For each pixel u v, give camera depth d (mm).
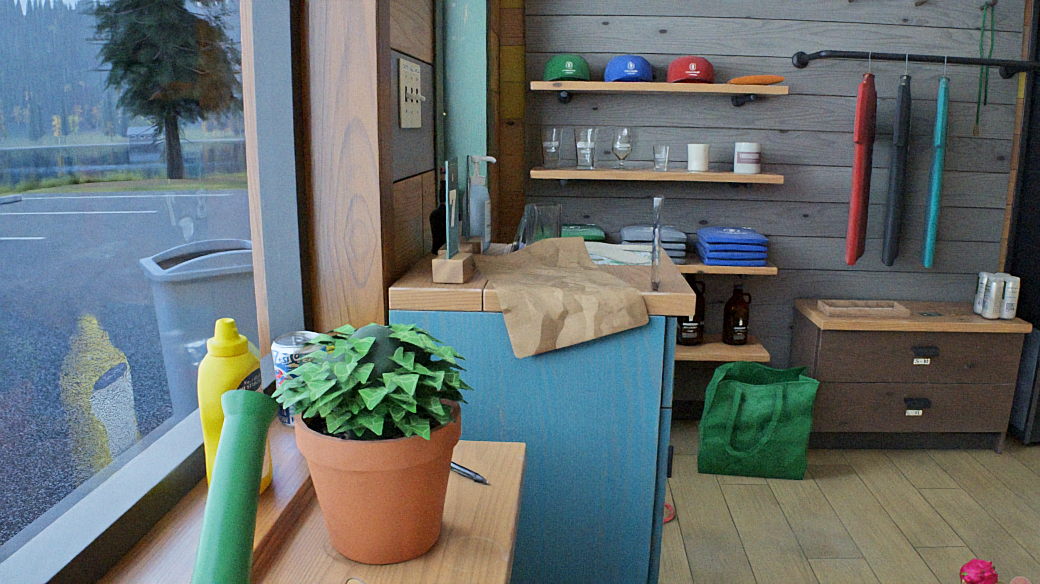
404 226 1305
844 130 2802
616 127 2878
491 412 1162
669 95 2832
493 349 1137
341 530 682
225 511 390
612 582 1216
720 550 2161
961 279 2894
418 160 1407
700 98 2825
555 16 2798
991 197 2806
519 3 2818
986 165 2779
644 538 1192
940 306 2832
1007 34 2654
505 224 3026
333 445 638
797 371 2683
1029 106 2725
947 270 2891
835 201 2869
